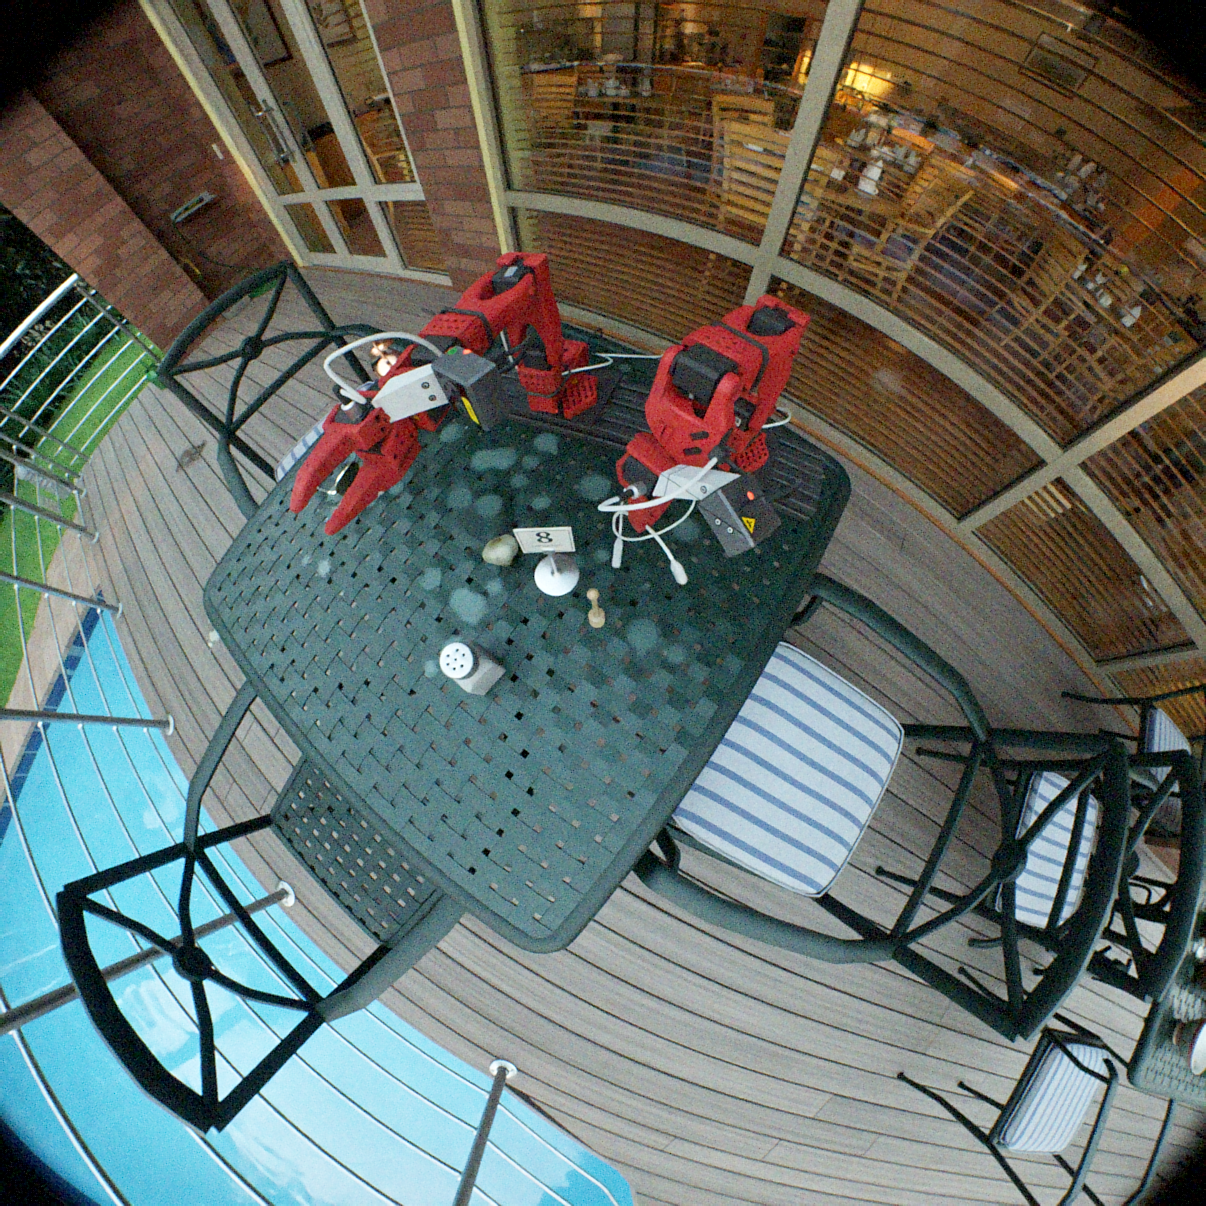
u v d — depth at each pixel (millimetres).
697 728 462
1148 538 923
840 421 1487
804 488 502
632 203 2140
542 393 455
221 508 1393
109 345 2291
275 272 570
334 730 457
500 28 511
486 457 560
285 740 1127
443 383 201
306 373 1618
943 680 528
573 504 539
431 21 431
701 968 954
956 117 2788
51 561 1421
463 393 194
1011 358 744
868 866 1026
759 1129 731
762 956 959
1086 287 1206
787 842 645
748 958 958
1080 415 1665
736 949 971
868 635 1234
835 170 1080
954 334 1812
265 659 480
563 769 450
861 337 1687
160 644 1210
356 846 677
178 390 551
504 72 656
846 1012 871
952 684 523
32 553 1441
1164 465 1707
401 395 205
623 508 246
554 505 539
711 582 511
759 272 991
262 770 1093
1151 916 474
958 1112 496
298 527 537
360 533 531
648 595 505
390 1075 616
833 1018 868
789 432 579
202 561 1318
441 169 1003
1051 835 601
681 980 943
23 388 1661
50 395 1901
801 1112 744
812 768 682
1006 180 1457
